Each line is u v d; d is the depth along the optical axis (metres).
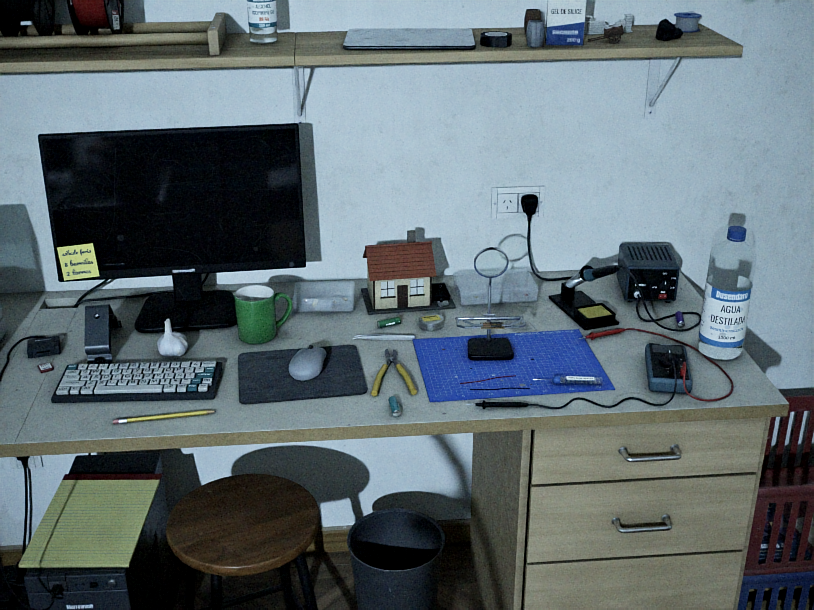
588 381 1.871
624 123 2.203
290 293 2.231
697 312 2.137
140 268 2.070
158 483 2.179
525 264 2.327
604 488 1.877
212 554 1.886
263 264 2.104
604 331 2.036
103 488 2.162
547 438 1.818
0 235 2.187
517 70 2.133
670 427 1.831
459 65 2.117
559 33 1.912
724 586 2.006
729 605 2.029
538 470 1.846
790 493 2.091
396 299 2.141
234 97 2.104
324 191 2.209
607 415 1.779
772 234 2.350
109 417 1.772
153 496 2.136
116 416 1.775
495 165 2.218
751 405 1.800
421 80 2.124
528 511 1.976
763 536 2.282
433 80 2.126
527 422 1.771
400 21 2.068
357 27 2.066
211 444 1.733
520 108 2.168
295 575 2.534
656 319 2.099
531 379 1.879
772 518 2.340
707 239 2.341
